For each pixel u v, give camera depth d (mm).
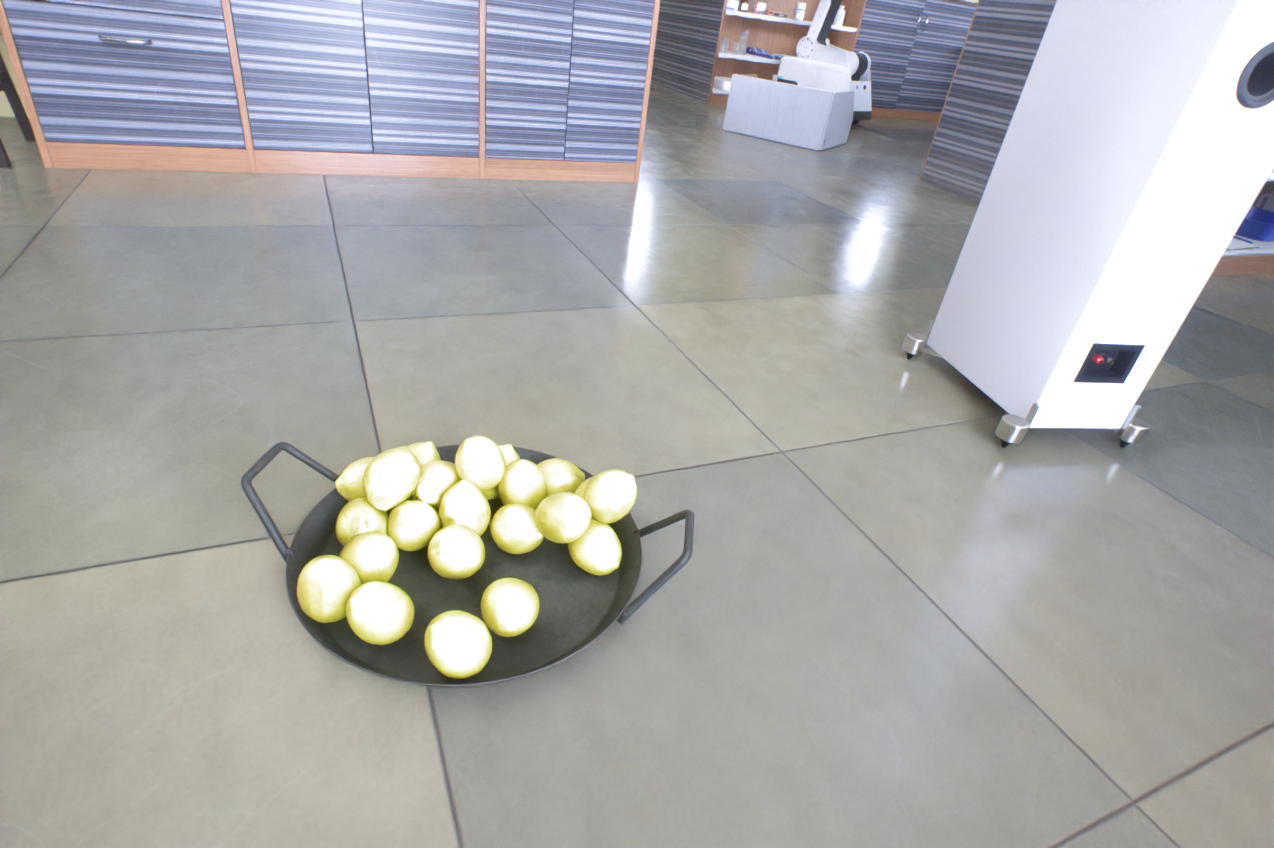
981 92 3018
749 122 3922
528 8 2150
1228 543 1035
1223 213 1021
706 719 671
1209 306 2111
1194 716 746
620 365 1295
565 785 598
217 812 545
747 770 630
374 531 776
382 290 1457
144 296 1298
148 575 738
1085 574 932
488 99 2242
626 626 758
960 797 633
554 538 773
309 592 665
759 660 740
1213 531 1058
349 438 993
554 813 577
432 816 563
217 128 1990
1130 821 633
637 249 1909
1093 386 1164
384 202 1996
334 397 1081
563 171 2470
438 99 2182
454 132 2252
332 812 556
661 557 859
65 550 753
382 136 2173
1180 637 849
